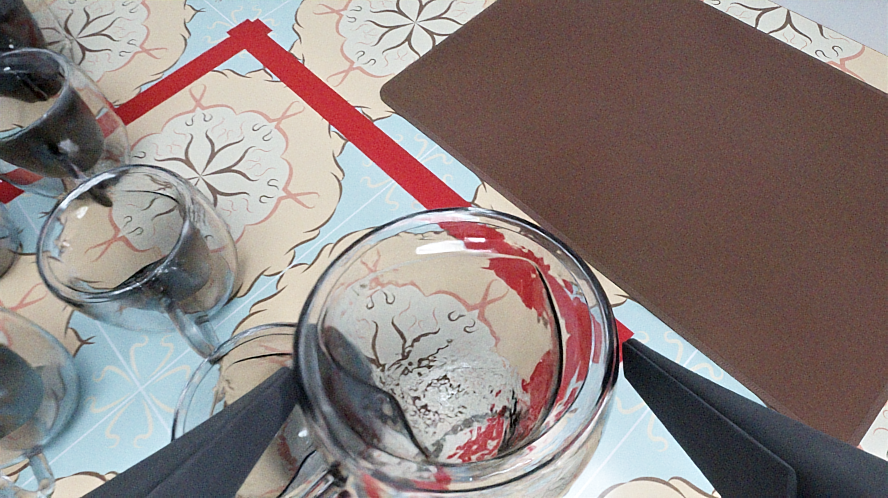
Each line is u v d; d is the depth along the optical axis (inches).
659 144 15.19
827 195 14.04
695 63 16.55
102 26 19.50
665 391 4.33
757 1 17.79
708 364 12.27
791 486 2.71
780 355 12.16
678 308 12.85
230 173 15.86
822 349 12.16
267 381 5.10
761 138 15.04
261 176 15.73
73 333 13.74
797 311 12.62
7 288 14.51
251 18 19.15
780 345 12.27
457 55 17.43
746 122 15.34
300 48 18.23
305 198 15.25
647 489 11.14
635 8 17.90
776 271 13.13
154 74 18.11
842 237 13.44
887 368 11.87
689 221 13.95
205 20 19.27
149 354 13.32
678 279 13.21
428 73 17.13
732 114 15.51
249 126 16.70
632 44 17.12
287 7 19.30
